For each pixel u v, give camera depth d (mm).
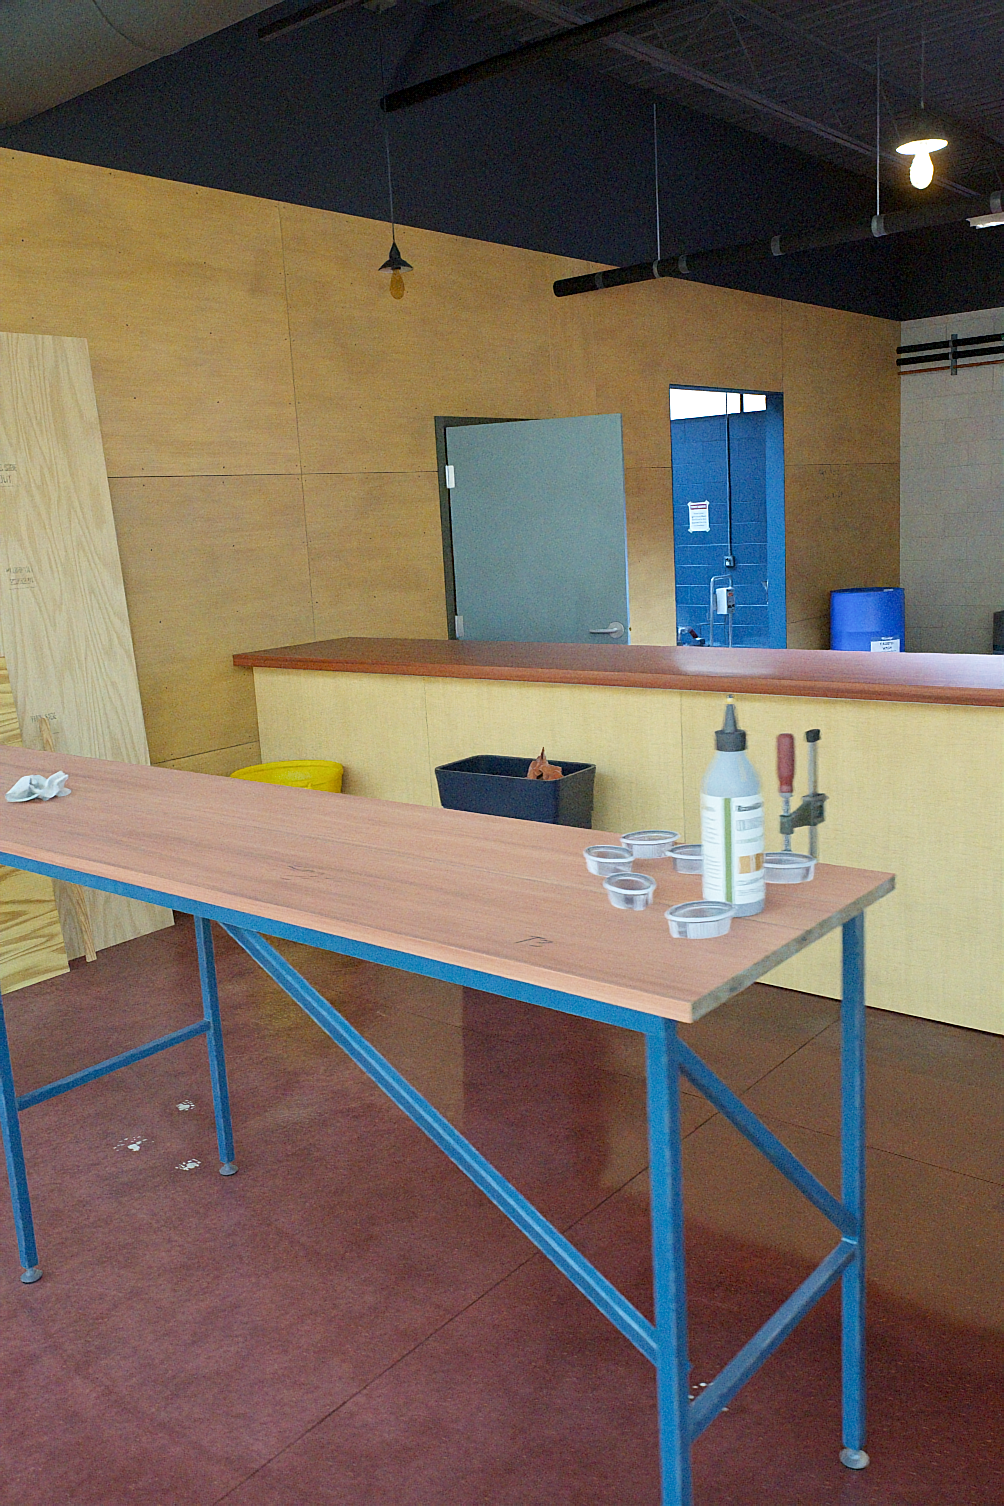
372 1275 2803
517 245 7026
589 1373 2445
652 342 8120
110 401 5144
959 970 3881
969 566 11068
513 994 1698
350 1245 2924
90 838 2492
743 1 6522
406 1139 3407
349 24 5964
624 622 6541
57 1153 3440
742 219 8866
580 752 4676
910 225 5956
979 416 10784
